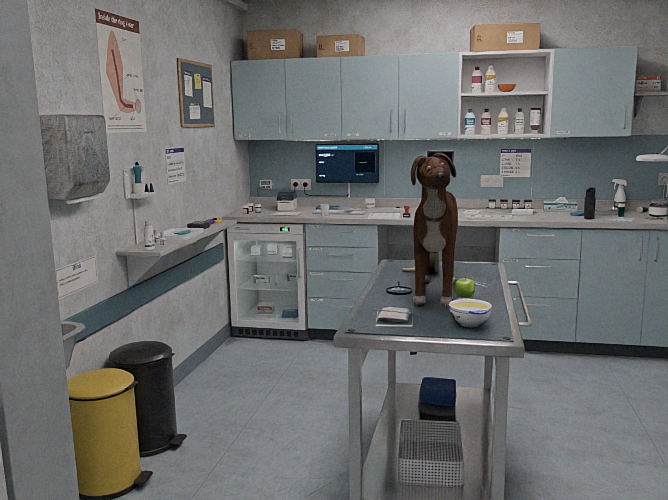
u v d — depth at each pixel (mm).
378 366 4049
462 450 2361
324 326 4465
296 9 4658
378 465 2454
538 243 4056
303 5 4642
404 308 2272
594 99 4076
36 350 847
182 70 3744
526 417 3323
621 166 4418
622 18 4237
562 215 4254
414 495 2253
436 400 2838
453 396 2844
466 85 4510
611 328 4068
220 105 4373
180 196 3799
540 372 3914
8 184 787
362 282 4345
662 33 4207
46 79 2569
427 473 2303
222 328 4504
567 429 3187
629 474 2775
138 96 3282
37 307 847
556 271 4068
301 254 4395
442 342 1990
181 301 3849
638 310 4012
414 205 4745
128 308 3209
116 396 2592
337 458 2944
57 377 893
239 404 3528
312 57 4703
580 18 4289
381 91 4337
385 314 2199
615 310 4041
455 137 4298
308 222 4319
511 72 4433
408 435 2628
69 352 2159
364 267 4322
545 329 4155
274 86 4480
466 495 2249
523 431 3173
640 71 4278
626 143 4383
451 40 4483
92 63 2879
